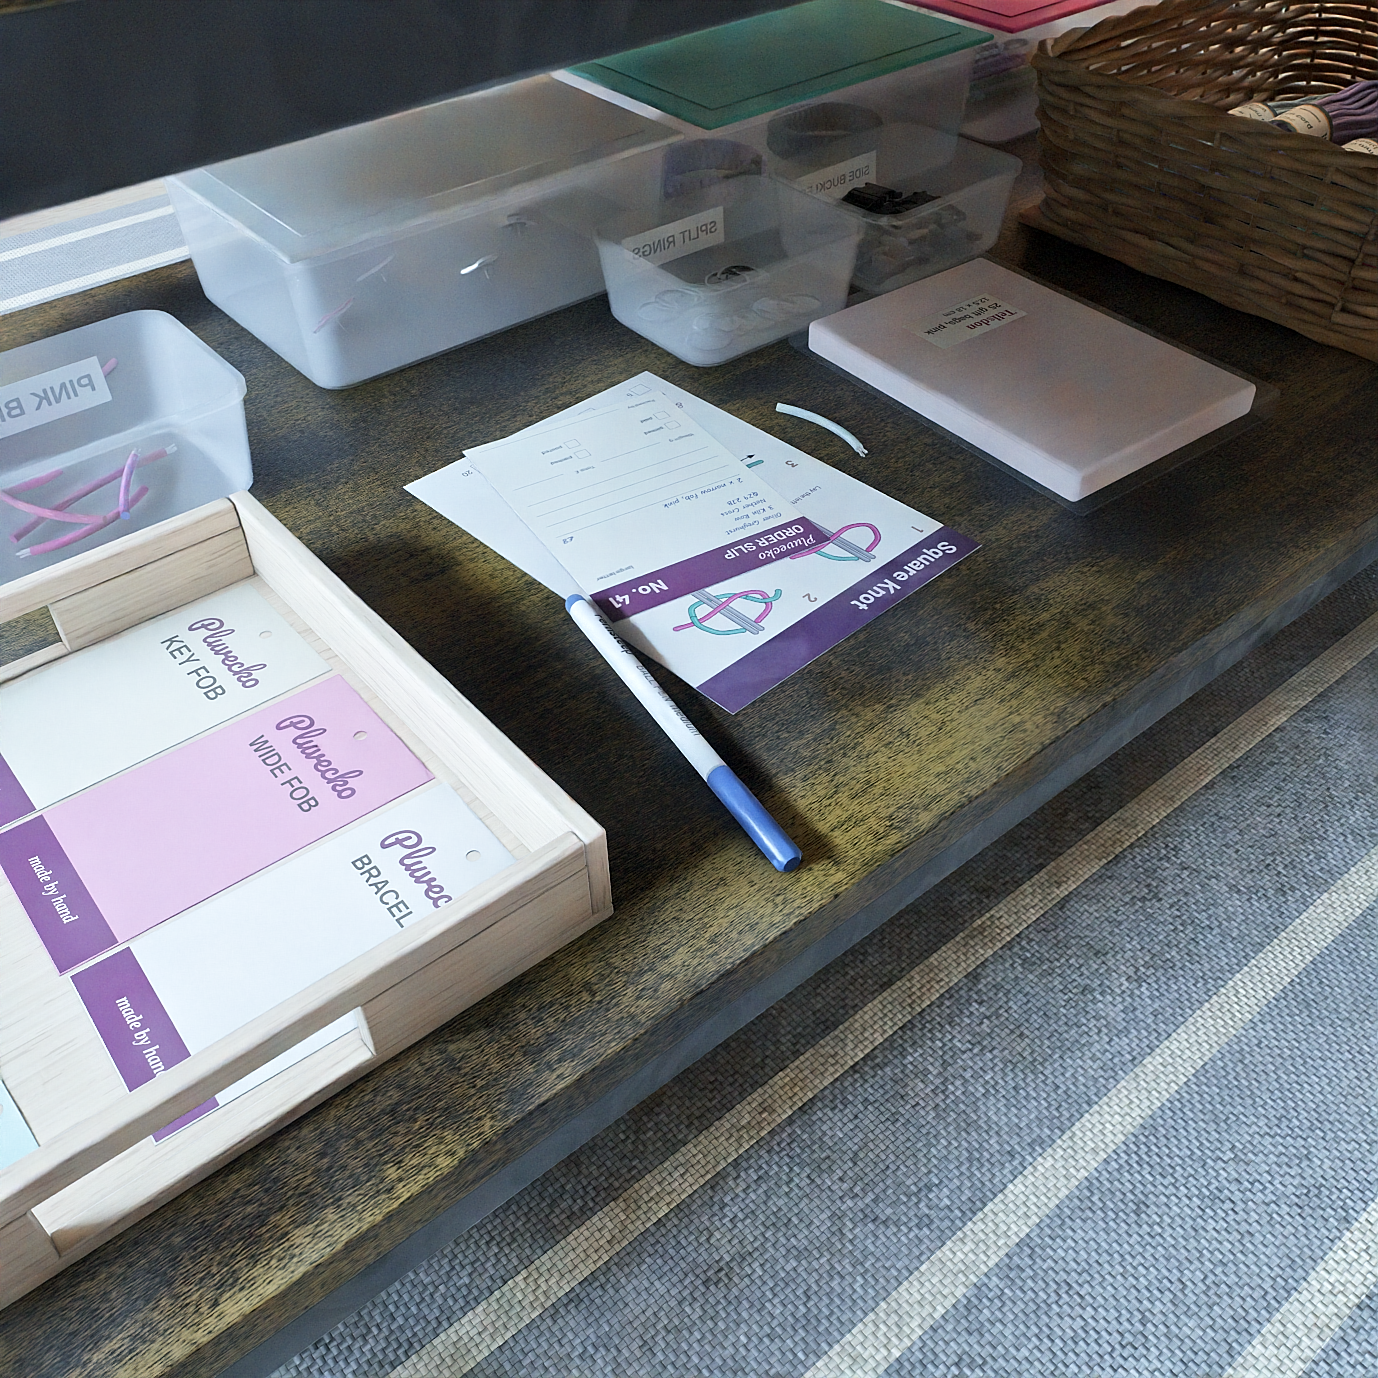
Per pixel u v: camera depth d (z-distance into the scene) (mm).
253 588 544
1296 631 733
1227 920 589
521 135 708
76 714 490
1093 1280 473
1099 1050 541
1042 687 501
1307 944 578
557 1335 461
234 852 439
